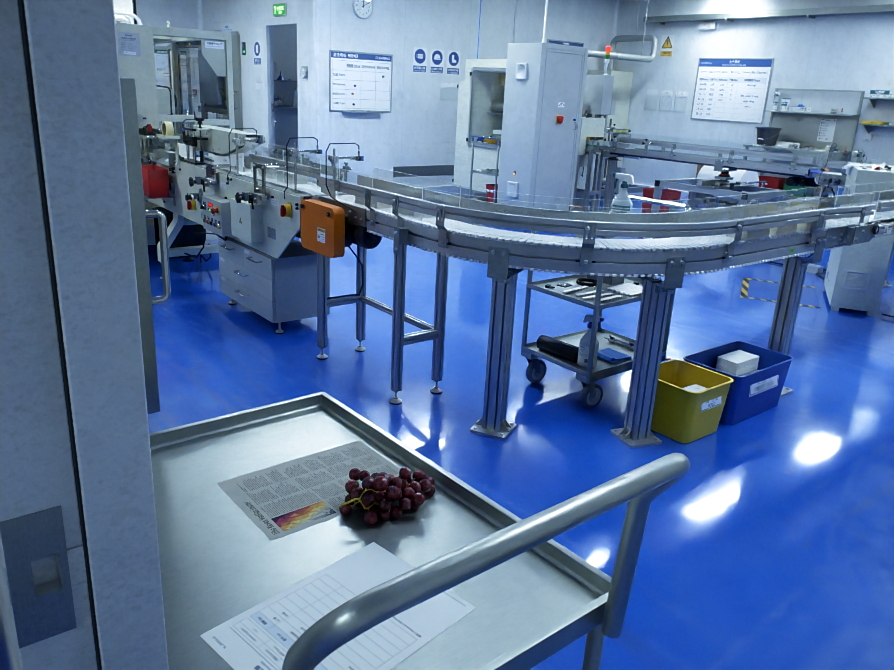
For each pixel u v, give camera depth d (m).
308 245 3.673
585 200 8.512
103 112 0.486
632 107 12.362
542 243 2.790
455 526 1.197
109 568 0.577
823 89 9.928
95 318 0.519
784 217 3.132
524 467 2.871
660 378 3.357
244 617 0.971
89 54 0.472
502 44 11.024
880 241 5.071
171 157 5.020
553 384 3.706
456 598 1.027
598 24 12.141
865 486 2.855
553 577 1.083
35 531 0.551
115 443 0.552
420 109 10.436
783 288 3.608
